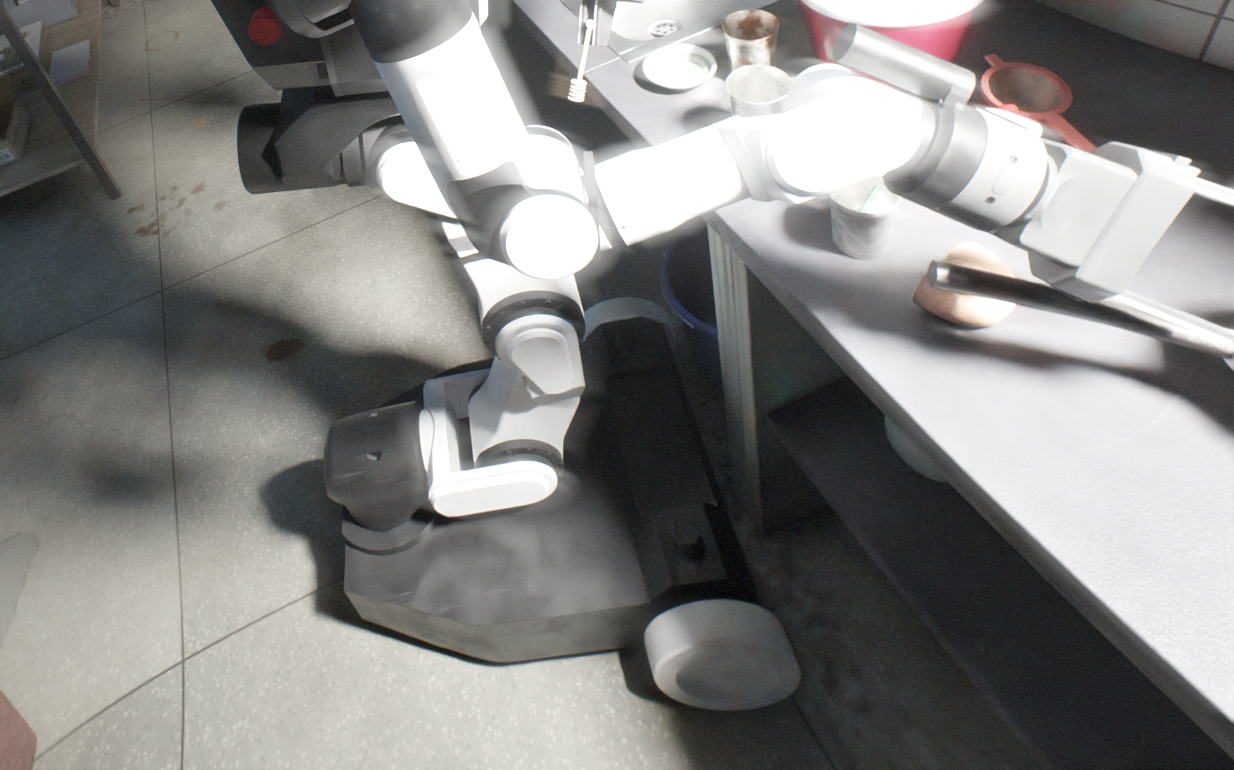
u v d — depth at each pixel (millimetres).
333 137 946
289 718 1404
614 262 1963
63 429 1988
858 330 803
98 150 2924
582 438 1470
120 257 2435
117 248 2471
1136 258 626
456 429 1461
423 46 619
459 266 2072
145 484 1812
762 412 1231
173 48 3393
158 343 2129
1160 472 681
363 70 849
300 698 1419
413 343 1925
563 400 1259
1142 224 624
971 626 1014
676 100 1131
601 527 1345
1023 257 824
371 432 1378
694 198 672
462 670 1386
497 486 1299
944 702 1258
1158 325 675
